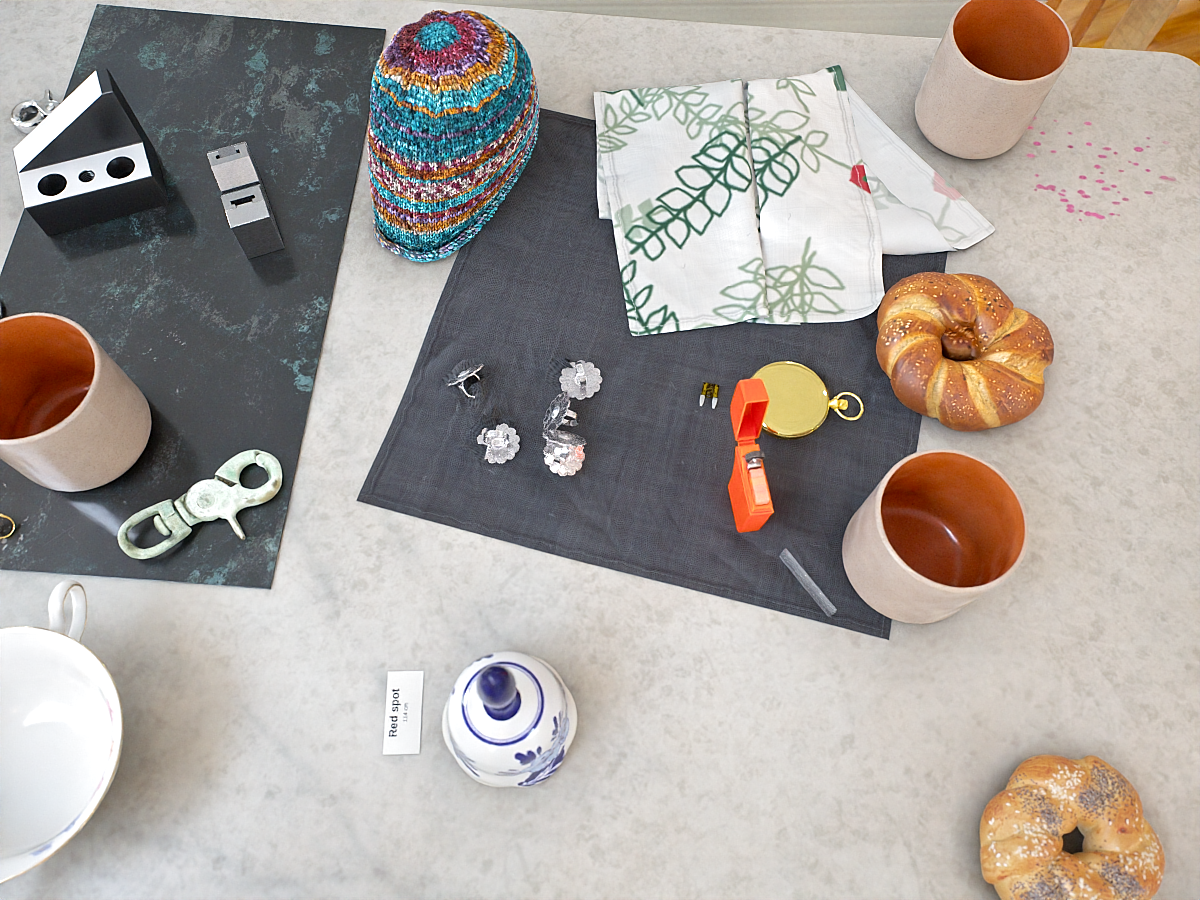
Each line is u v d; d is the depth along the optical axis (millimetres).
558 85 731
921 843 533
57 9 746
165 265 660
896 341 623
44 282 652
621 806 536
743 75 739
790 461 617
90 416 539
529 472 609
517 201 689
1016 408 606
